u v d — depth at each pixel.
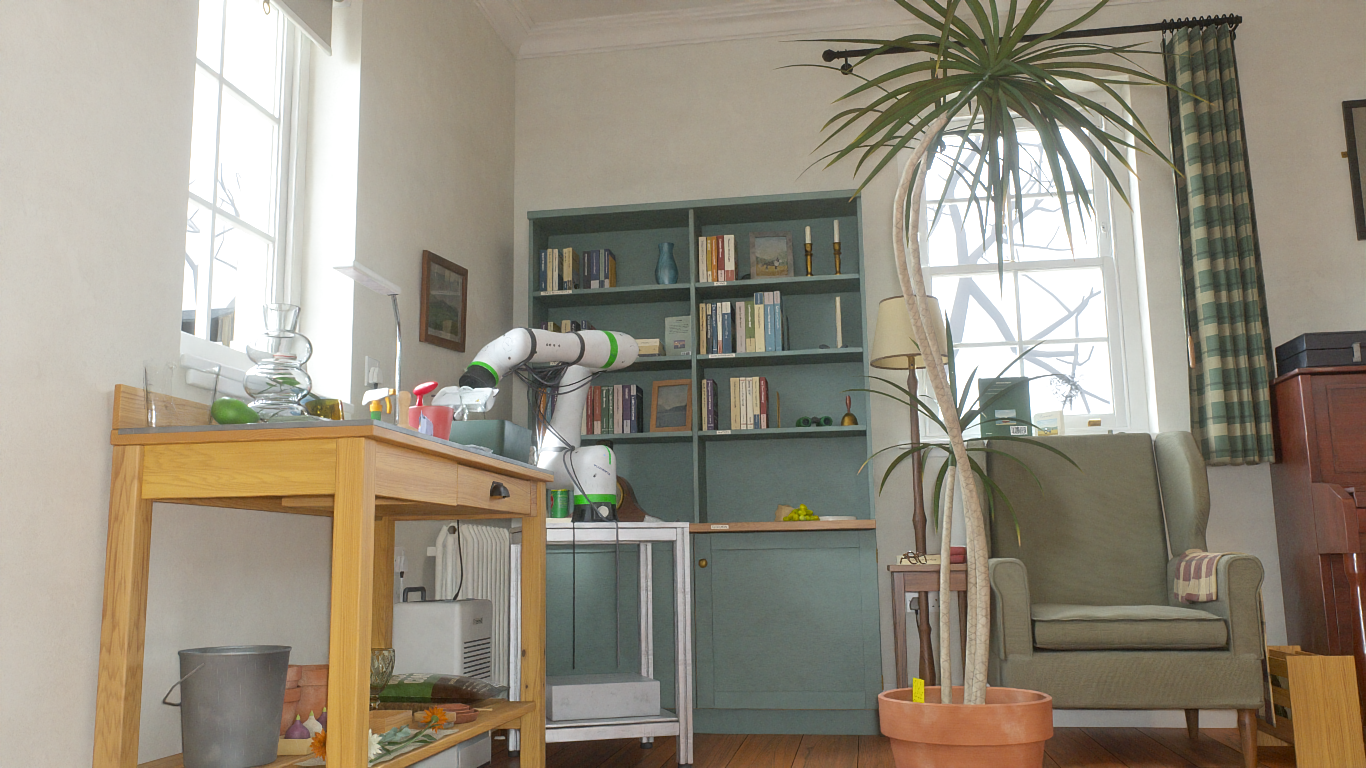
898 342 4.012
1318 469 3.708
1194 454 3.756
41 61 2.000
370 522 2.038
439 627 3.193
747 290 4.383
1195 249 4.123
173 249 2.365
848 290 4.408
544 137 4.788
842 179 4.542
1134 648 3.274
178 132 2.400
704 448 4.393
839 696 3.912
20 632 1.894
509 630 3.656
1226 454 3.955
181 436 2.079
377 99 3.423
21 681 1.892
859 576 3.973
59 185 2.033
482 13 4.451
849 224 4.479
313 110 3.316
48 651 1.957
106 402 2.135
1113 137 2.056
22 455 1.916
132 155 2.243
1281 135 4.284
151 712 2.229
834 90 4.607
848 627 3.952
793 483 4.355
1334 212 4.208
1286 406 3.891
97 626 2.084
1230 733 3.851
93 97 2.134
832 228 4.488
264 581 2.667
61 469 2.007
